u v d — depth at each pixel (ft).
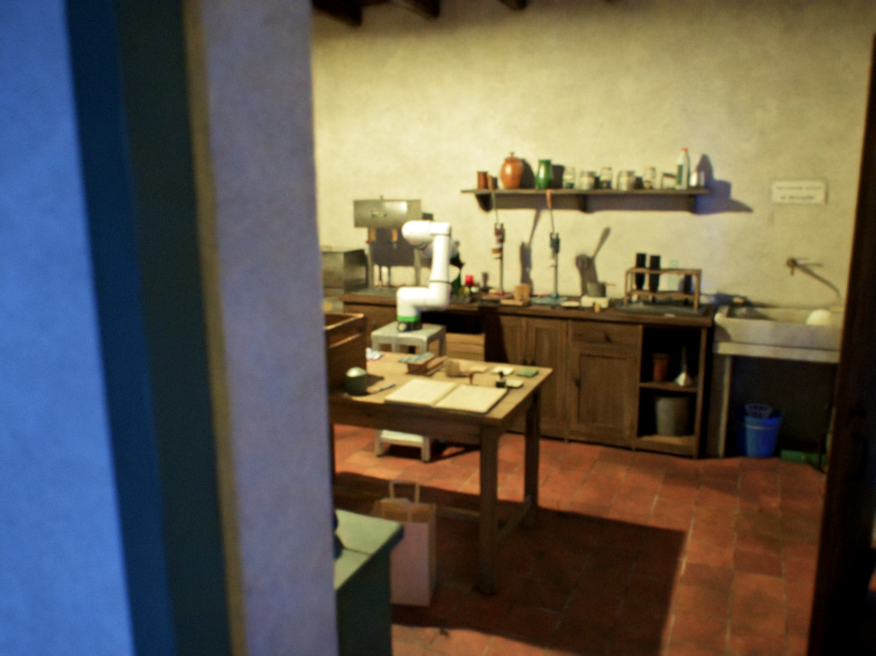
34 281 2.357
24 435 2.534
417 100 16.991
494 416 8.965
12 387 2.510
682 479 13.223
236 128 2.818
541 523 11.599
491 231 16.879
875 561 9.292
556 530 11.364
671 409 14.329
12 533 2.678
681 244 15.226
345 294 16.777
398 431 9.791
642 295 14.351
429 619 9.101
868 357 7.059
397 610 9.297
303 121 3.224
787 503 12.211
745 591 9.641
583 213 15.933
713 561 10.402
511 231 16.682
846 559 7.669
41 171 2.247
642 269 14.536
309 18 3.205
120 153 2.104
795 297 14.535
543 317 14.782
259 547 3.162
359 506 12.256
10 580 2.743
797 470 13.568
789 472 13.481
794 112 13.915
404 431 9.752
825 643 7.210
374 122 17.549
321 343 3.500
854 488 7.452
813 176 13.992
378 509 9.852
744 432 14.181
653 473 13.502
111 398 2.319
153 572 2.399
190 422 2.426
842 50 13.406
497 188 16.621
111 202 2.155
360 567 4.788
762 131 14.201
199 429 2.469
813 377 14.681
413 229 14.019
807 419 14.886
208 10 2.628
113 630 2.541
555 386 14.990
